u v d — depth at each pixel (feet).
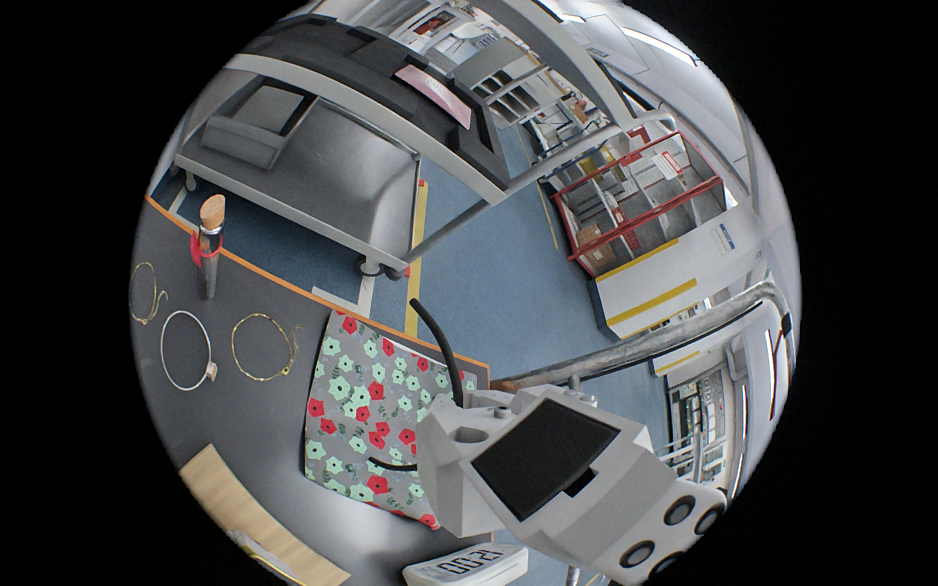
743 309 0.791
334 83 1.134
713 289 6.755
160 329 0.369
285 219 2.559
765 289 0.684
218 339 0.558
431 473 0.259
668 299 7.145
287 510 0.481
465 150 1.730
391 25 6.354
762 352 8.621
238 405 0.539
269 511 0.431
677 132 6.451
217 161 1.408
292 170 2.067
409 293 3.518
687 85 6.333
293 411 0.668
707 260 6.263
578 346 6.780
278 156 1.971
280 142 1.612
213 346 0.537
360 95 1.256
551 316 6.201
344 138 2.696
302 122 2.283
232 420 0.502
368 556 0.555
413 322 3.392
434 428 0.307
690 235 6.906
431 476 0.260
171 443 0.246
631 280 8.186
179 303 0.462
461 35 11.483
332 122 2.629
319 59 0.999
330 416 0.742
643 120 1.359
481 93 9.140
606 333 8.813
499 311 4.783
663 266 7.459
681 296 7.051
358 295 2.972
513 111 8.927
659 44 3.529
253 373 0.617
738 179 5.281
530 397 0.390
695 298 7.189
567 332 6.556
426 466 0.282
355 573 0.469
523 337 5.026
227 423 0.484
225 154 1.482
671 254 7.332
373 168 2.878
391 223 2.782
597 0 4.823
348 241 2.337
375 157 2.968
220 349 0.554
